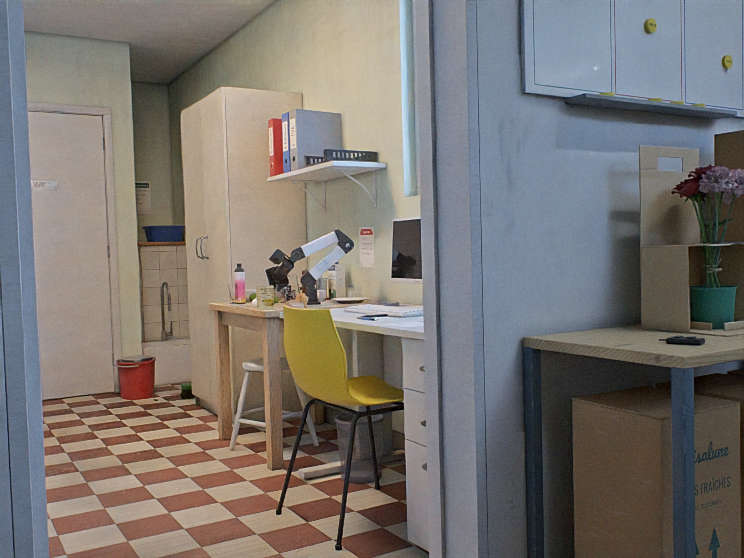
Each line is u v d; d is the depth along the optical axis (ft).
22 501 3.979
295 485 10.347
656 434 4.866
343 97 12.982
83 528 8.921
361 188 12.587
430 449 6.092
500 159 5.631
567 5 5.878
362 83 12.395
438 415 5.907
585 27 5.986
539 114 5.824
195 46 18.362
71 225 17.347
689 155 6.304
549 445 5.961
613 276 6.299
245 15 16.103
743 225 6.316
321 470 10.654
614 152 6.271
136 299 18.145
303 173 12.391
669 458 4.873
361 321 8.827
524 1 5.650
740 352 4.817
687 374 4.543
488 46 5.546
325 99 13.570
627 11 6.235
